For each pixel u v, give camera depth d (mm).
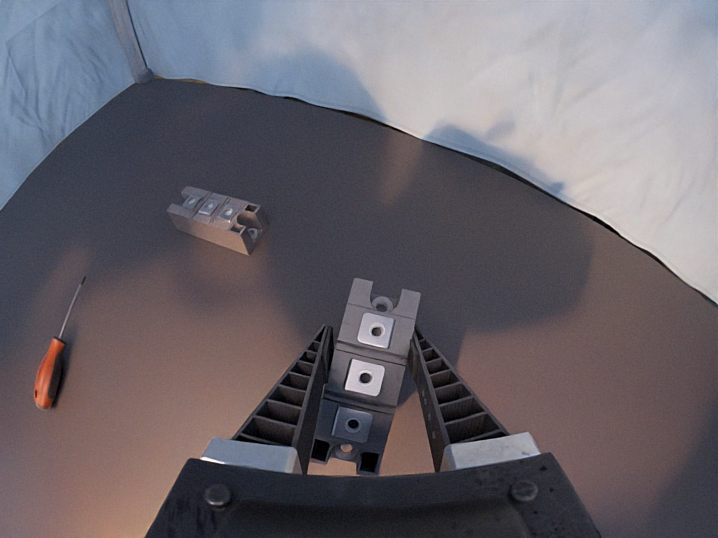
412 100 324
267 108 402
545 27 190
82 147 403
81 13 306
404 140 355
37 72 296
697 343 205
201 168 336
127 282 254
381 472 178
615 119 206
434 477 57
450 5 215
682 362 197
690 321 220
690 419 162
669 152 186
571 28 175
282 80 398
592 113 219
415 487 54
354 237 279
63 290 247
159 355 218
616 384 198
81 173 358
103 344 219
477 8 207
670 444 155
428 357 139
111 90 496
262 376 214
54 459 149
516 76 245
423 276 258
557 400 198
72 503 130
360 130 366
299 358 133
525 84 246
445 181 318
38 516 105
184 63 469
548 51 207
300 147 349
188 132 383
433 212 295
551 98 239
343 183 315
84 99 439
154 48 459
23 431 153
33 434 156
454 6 215
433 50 262
